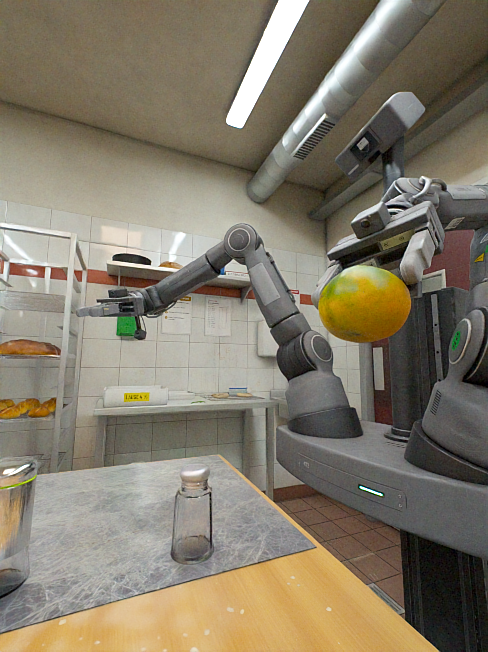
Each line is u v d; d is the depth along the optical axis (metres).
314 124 1.907
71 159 2.228
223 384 2.475
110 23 1.613
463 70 1.849
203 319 2.471
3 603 0.294
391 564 1.760
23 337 1.990
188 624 0.272
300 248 2.929
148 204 2.408
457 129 1.900
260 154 2.580
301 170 2.786
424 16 1.315
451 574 0.608
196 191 2.578
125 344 2.223
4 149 2.074
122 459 2.132
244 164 2.710
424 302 0.693
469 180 1.814
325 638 0.260
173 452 2.267
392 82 1.925
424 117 2.118
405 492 0.420
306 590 0.314
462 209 0.457
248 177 2.792
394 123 0.606
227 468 0.669
